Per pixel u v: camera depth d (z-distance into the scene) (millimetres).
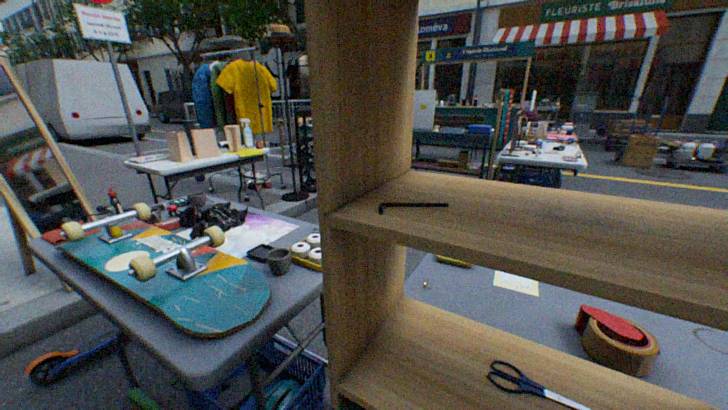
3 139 1541
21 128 1629
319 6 261
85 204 1887
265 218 1127
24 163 1613
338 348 409
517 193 394
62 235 757
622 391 414
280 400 1216
